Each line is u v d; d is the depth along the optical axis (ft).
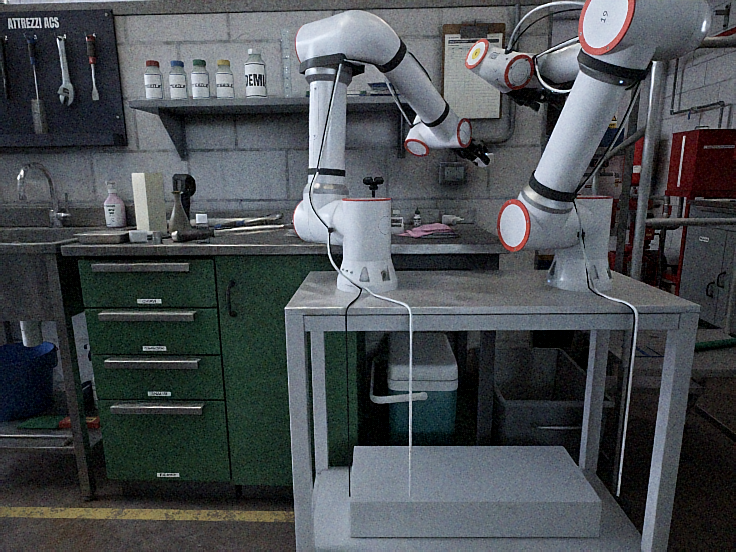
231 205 6.484
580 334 6.075
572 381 5.987
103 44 6.084
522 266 6.504
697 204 11.322
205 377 5.011
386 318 3.274
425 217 6.366
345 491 4.480
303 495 3.560
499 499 3.840
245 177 6.400
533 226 3.370
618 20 2.545
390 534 3.891
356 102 5.463
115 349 4.985
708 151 11.645
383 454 4.481
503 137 6.092
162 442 5.188
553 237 3.468
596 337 4.487
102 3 6.003
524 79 3.855
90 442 5.581
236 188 6.435
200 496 5.535
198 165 6.391
